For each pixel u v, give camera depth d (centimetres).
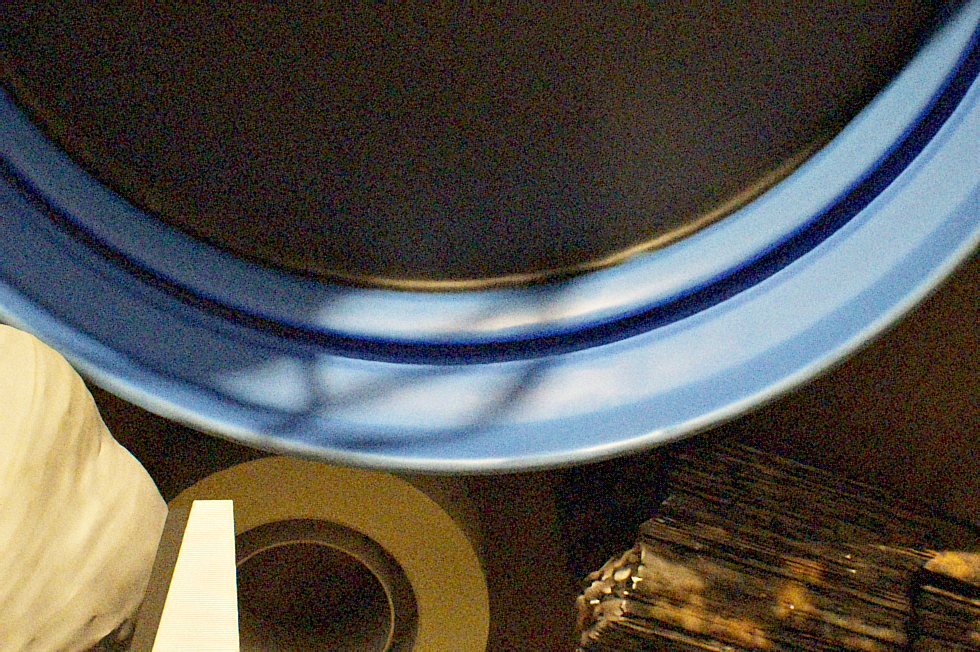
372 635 42.3
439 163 39.7
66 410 20.8
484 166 39.8
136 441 41.9
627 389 39.6
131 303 39.1
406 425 39.4
